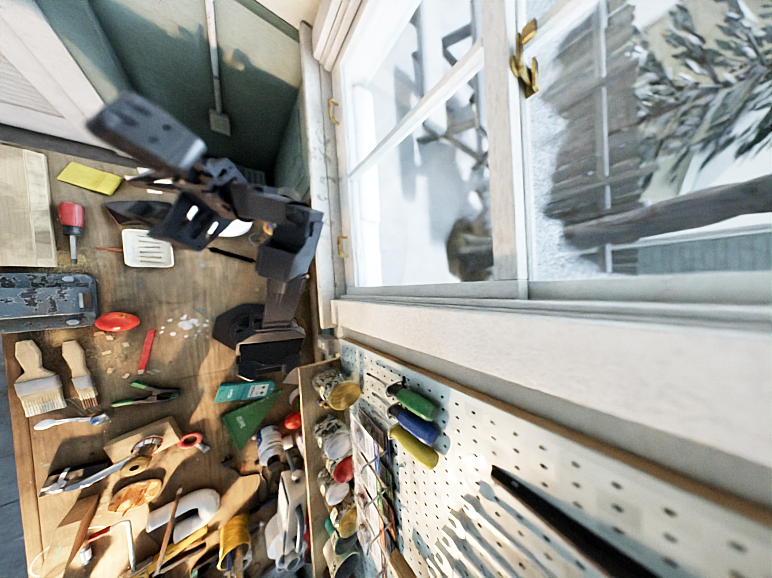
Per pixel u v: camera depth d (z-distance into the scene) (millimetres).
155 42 659
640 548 157
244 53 698
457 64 317
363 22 520
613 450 177
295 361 373
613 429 181
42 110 839
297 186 920
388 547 441
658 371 147
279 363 357
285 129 1035
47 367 461
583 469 181
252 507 689
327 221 647
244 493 677
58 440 468
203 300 624
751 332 129
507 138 265
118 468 459
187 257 604
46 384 451
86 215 497
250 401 692
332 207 658
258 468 702
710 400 131
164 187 250
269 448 607
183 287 598
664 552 148
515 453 226
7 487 880
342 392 474
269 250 222
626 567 160
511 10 269
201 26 623
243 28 631
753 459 132
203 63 724
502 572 225
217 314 643
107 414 498
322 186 639
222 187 204
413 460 367
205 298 627
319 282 630
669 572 147
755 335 122
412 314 349
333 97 661
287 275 240
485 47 280
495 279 290
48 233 460
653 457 164
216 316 640
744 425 123
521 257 274
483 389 276
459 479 289
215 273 642
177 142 160
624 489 162
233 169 253
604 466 170
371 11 499
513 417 225
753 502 132
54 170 471
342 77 618
